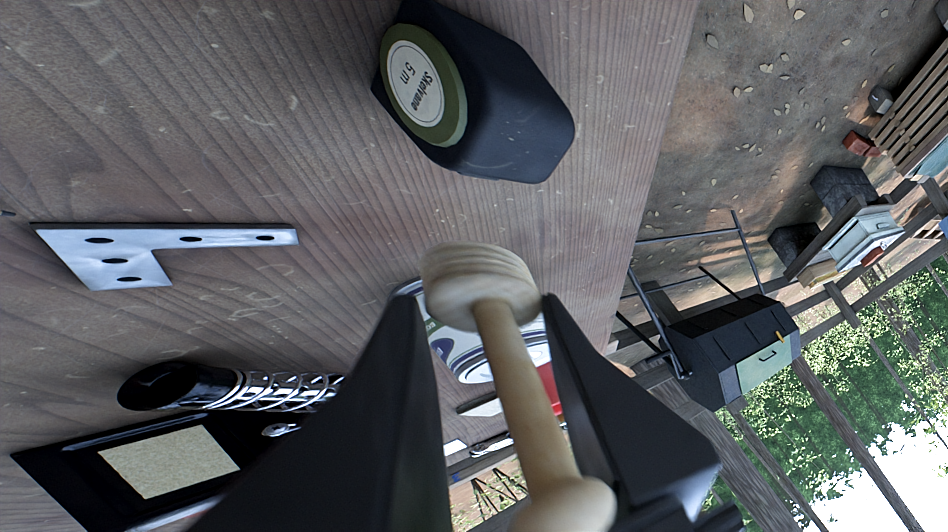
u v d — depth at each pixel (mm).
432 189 225
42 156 131
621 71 229
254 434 277
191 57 131
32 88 119
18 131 124
